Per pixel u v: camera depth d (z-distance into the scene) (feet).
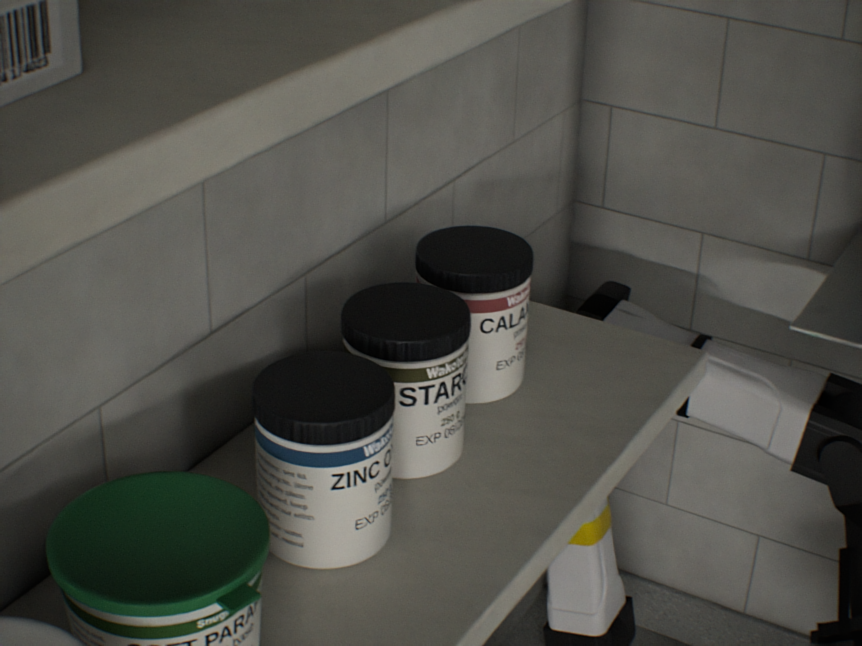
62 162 1.197
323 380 2.441
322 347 3.097
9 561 2.332
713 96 3.828
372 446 2.387
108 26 1.585
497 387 2.990
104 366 2.430
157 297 2.515
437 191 3.390
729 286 4.047
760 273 3.976
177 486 2.213
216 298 2.682
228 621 2.041
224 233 2.648
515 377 3.020
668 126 3.939
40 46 1.351
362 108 2.973
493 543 2.559
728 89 3.796
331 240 3.008
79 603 2.002
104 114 1.310
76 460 2.428
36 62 1.352
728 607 4.527
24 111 1.315
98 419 2.454
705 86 3.828
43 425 2.324
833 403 3.393
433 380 2.636
